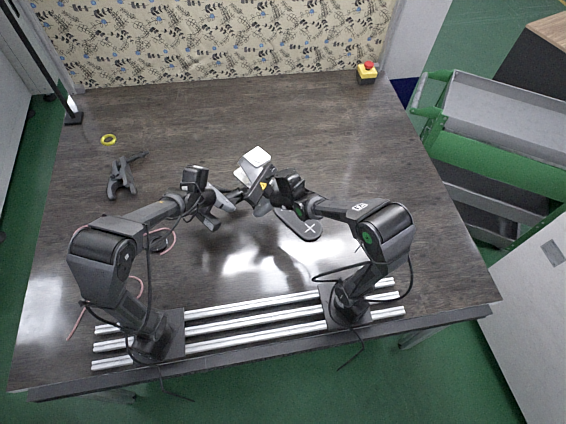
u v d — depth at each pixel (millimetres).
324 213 737
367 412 1522
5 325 1632
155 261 1011
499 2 3562
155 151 1232
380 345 1677
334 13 1315
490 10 3463
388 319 957
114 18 1185
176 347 864
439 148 1562
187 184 830
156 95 1388
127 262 558
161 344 840
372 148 1296
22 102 2188
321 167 1234
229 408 1502
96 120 1297
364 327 944
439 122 1454
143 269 996
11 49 2068
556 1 3646
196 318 924
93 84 1376
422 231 1114
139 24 1217
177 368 865
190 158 1224
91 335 893
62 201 1102
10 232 1889
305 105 1403
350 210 641
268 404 1518
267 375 1580
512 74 1921
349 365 1621
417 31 1718
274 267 1021
